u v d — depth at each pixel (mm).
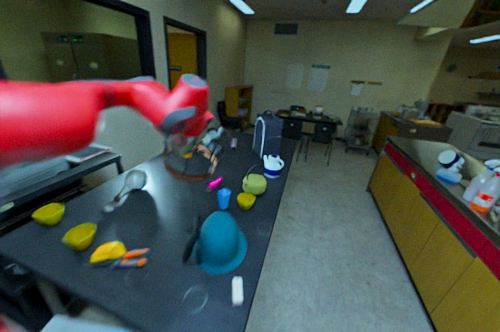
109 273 750
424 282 1548
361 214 2592
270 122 1652
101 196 1162
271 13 4336
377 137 4722
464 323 1173
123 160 2290
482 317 1082
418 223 1759
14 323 1318
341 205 2742
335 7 3651
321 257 1947
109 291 692
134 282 726
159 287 715
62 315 1098
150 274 757
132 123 2309
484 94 6865
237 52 4829
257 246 908
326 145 4987
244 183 1217
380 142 4481
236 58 4843
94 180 2005
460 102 7332
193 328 611
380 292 1669
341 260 1931
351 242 2147
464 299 1203
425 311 1551
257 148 1855
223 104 4446
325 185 3204
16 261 769
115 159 1414
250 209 1143
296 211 2562
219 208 1133
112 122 2067
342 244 2114
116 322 1360
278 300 1558
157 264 796
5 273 965
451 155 1853
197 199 1195
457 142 5029
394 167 2397
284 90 5373
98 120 345
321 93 5105
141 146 2507
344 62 4701
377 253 2036
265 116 1767
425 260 1585
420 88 4420
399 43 4257
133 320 620
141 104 493
